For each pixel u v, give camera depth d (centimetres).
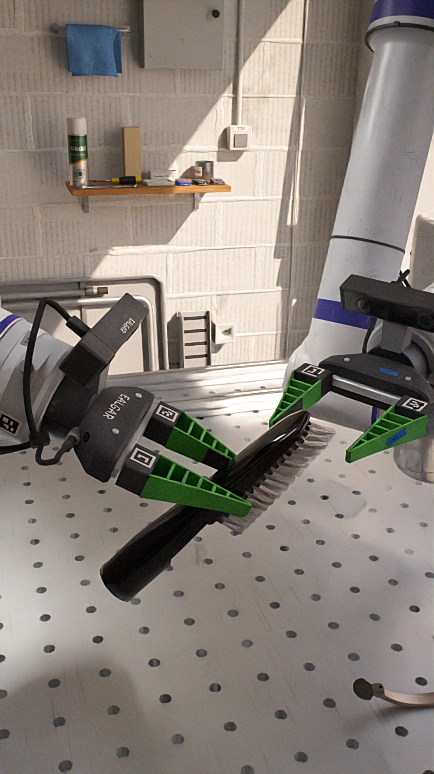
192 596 87.8
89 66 213.9
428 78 92.7
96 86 223.3
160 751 68.0
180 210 245.1
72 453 119.1
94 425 59.8
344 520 103.2
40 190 230.0
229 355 270.7
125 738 69.2
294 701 73.7
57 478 111.9
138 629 82.5
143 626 83.0
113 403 63.4
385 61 93.8
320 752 68.3
